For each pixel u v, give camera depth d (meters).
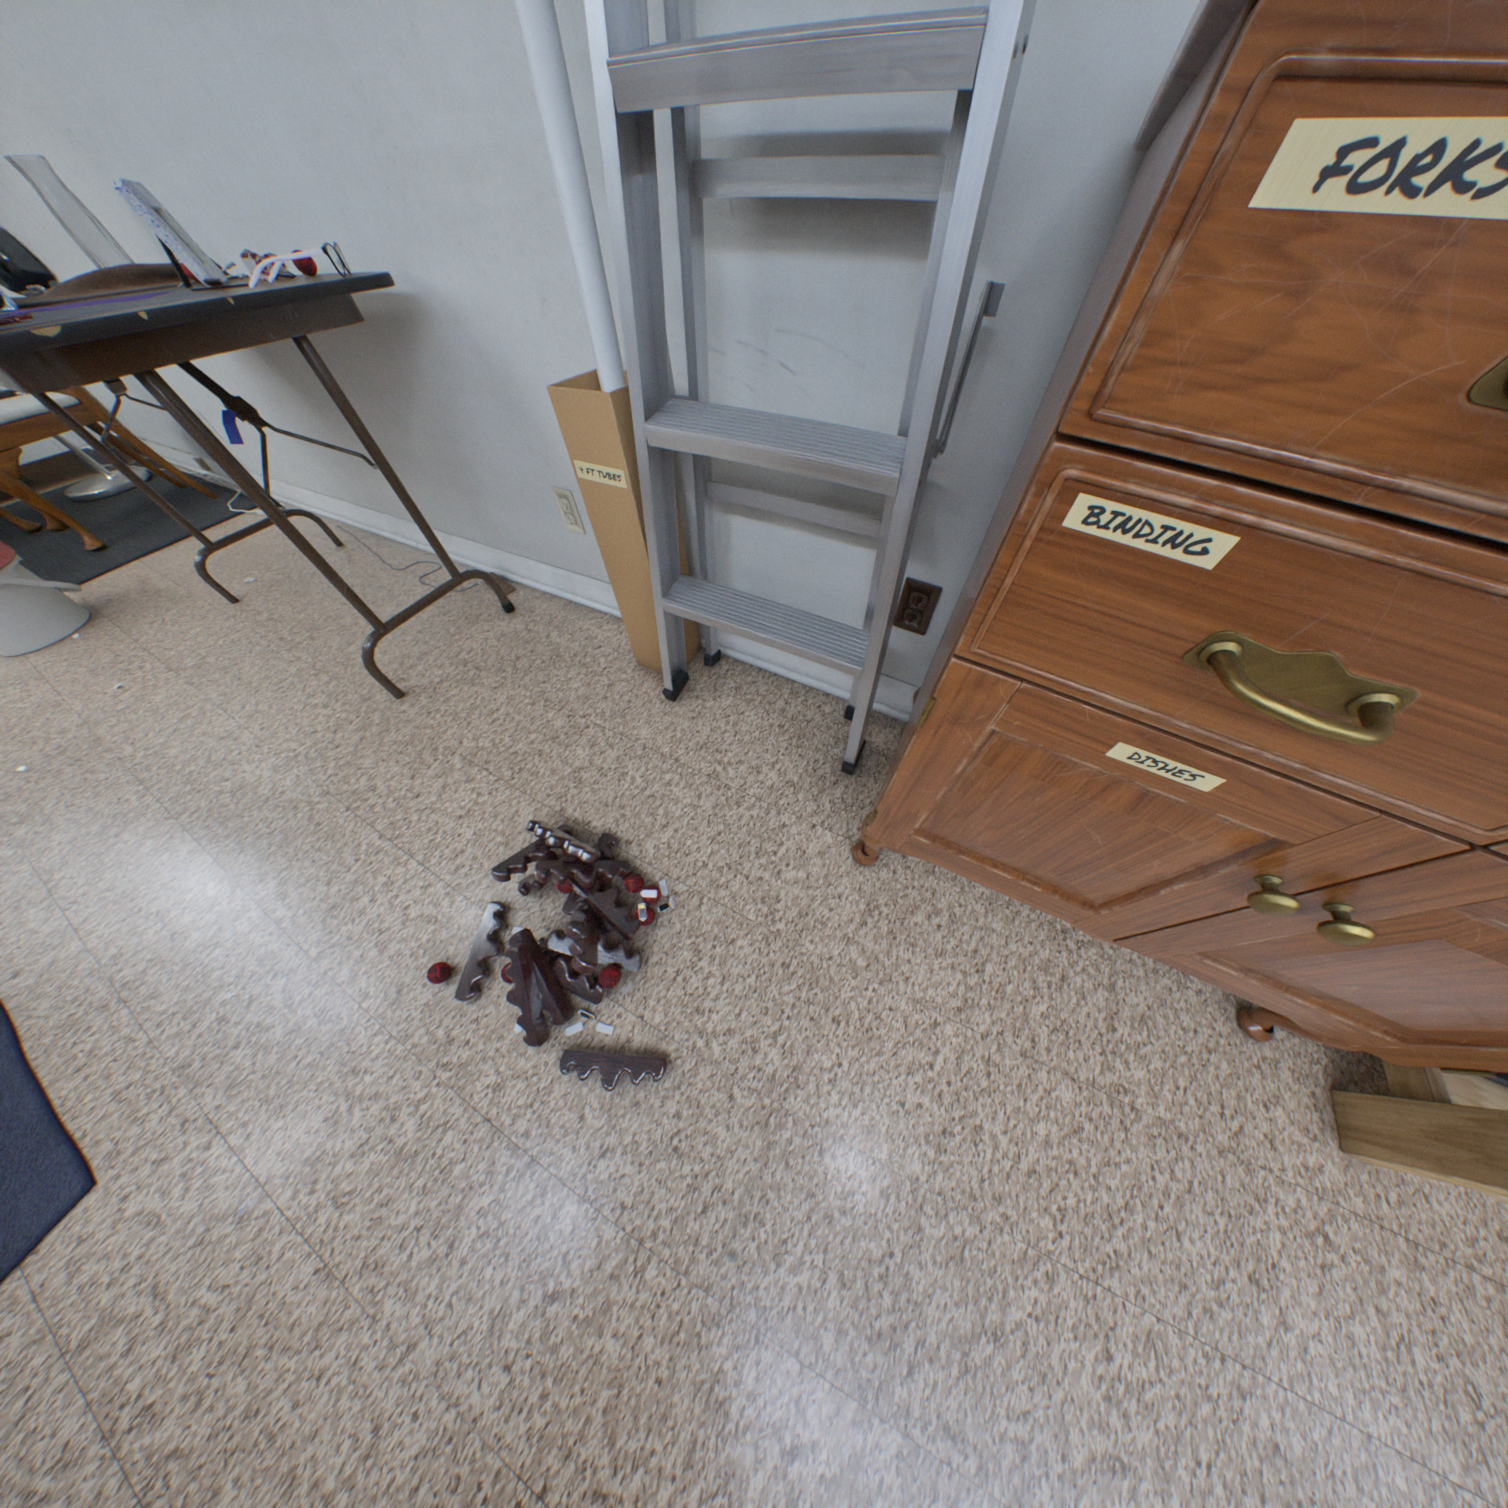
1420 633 0.183
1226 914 0.405
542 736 0.964
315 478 1.468
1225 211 0.128
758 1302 0.461
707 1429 0.401
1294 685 0.227
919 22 0.244
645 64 0.309
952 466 0.577
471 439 0.955
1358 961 0.365
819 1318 0.453
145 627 1.205
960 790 0.472
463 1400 0.406
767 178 0.390
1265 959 0.432
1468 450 0.139
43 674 1.077
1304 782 0.271
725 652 1.118
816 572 0.827
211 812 0.829
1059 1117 0.569
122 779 0.872
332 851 0.788
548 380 0.748
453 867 0.778
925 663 0.874
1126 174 0.327
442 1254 0.475
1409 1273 0.458
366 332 0.838
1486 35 0.089
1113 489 0.204
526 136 0.481
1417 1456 0.375
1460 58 0.092
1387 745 0.225
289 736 0.954
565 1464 0.383
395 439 1.080
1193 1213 0.502
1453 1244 0.471
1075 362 0.221
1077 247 0.372
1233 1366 0.421
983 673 0.333
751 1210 0.512
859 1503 0.372
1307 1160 0.529
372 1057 0.595
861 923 0.737
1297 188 0.118
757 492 0.667
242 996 0.633
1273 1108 0.566
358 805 0.849
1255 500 0.180
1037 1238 0.493
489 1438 0.391
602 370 0.558
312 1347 0.422
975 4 0.265
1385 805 0.250
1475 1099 0.476
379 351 0.864
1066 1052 0.617
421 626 1.198
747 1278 0.474
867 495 0.665
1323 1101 0.568
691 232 0.442
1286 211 0.122
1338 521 0.171
